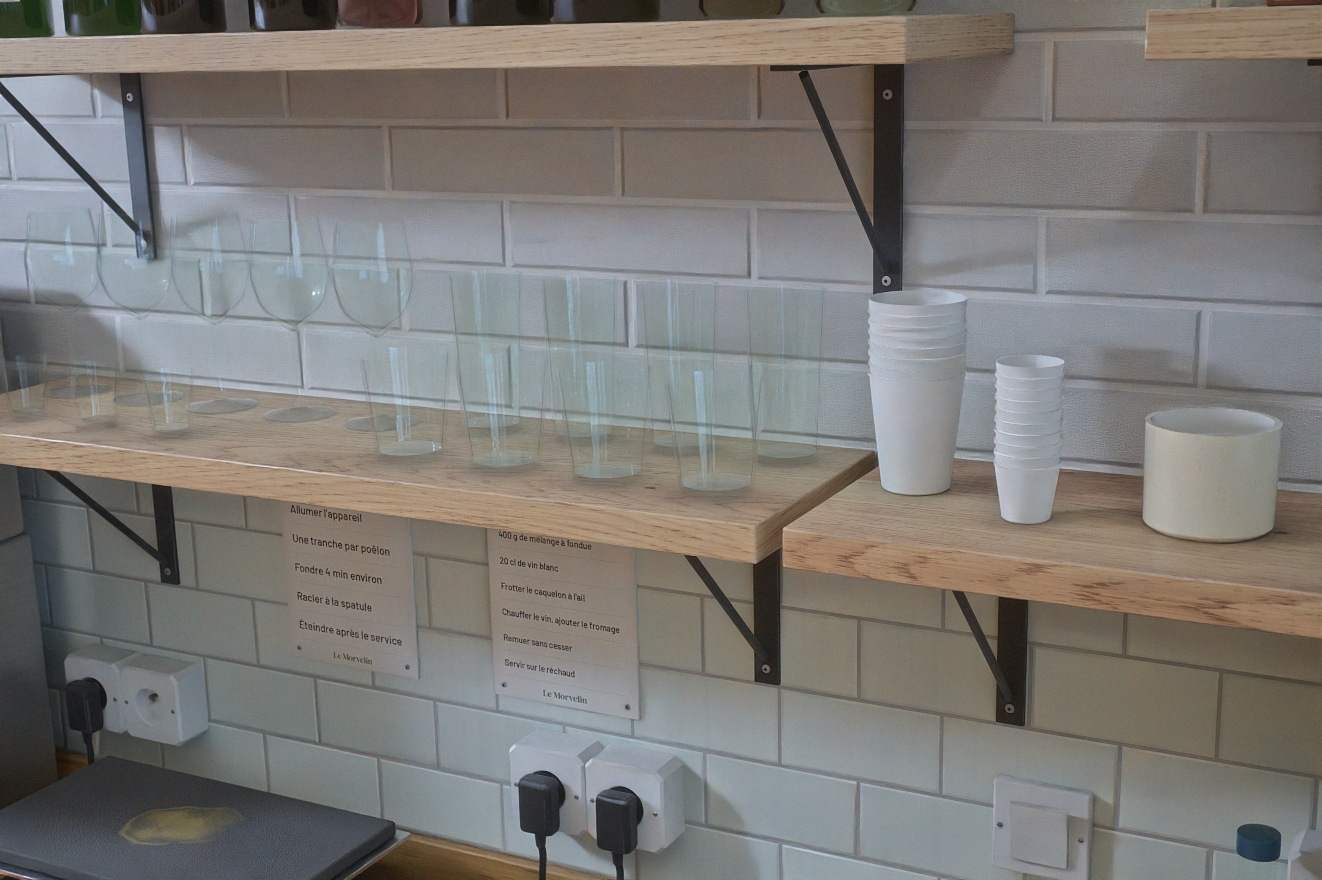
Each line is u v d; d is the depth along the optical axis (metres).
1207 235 1.282
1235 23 1.013
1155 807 1.396
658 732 1.608
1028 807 1.425
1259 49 1.010
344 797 1.812
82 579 1.926
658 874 1.644
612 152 1.500
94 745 1.977
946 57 1.178
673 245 1.492
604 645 1.609
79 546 1.916
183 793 1.767
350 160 1.632
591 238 1.528
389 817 1.789
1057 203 1.329
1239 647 1.336
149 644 1.899
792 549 1.227
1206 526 1.163
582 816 1.618
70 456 1.547
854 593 1.481
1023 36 1.313
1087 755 1.414
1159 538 1.181
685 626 1.568
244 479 1.456
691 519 1.260
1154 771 1.390
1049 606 1.401
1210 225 1.280
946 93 1.351
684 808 1.613
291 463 1.445
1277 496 1.274
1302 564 1.118
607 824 1.575
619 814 1.566
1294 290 1.262
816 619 1.504
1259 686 1.335
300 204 1.671
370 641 1.742
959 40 1.199
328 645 1.770
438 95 1.570
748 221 1.454
